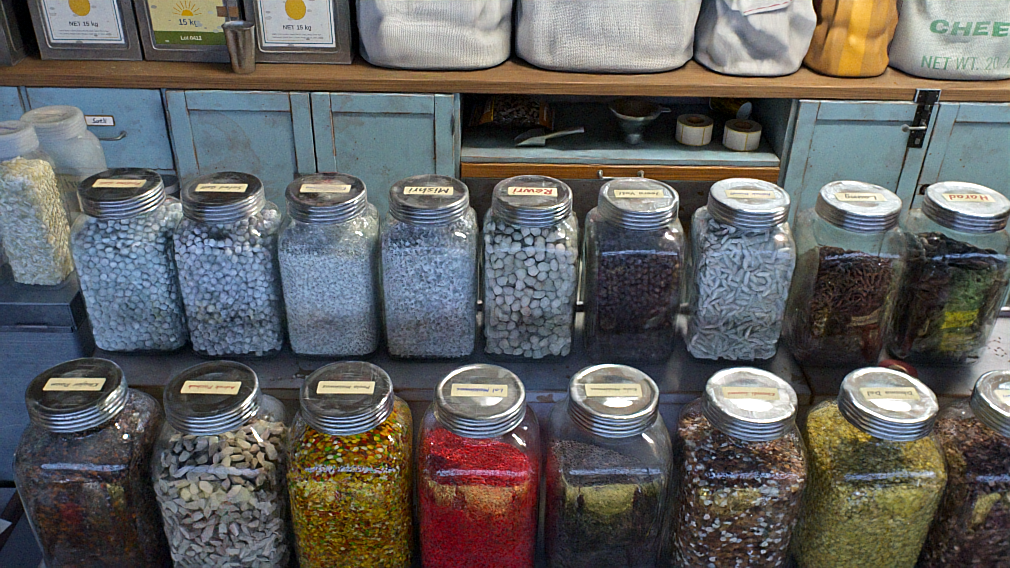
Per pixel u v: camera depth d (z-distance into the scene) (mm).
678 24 2093
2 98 2111
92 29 2119
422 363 1024
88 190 949
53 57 2152
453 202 939
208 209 925
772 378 848
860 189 985
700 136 2268
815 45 2175
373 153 2181
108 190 948
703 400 833
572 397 818
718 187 983
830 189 984
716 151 2253
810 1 2088
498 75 2124
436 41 2097
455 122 2153
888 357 1051
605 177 2179
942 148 2177
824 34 2147
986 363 1044
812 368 1030
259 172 2206
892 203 959
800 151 2179
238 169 2202
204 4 2089
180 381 828
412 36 2087
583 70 2135
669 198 959
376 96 2100
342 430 796
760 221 938
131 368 1006
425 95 2100
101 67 2118
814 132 2159
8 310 1020
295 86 2096
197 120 2134
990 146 2181
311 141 2158
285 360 1024
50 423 790
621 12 2064
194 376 835
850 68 2134
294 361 1023
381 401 808
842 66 2132
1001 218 942
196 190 952
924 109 2113
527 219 935
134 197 936
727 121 2289
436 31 2088
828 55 2122
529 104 2334
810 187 2236
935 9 2075
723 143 2288
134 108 2126
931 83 2134
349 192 956
